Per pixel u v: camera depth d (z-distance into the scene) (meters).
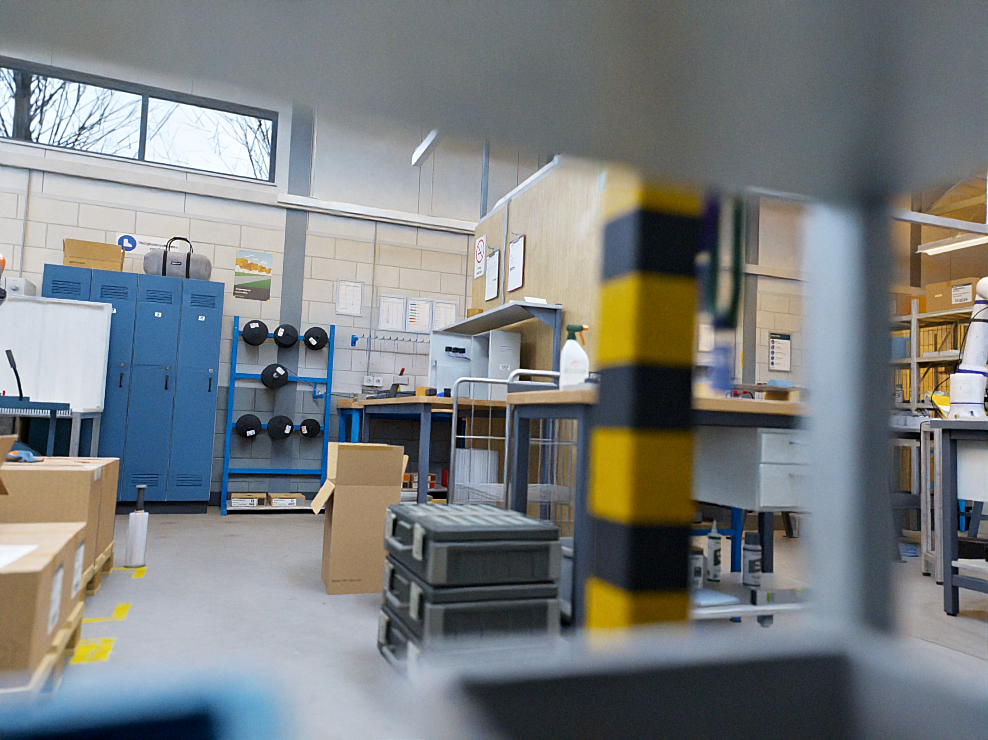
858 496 0.391
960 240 8.059
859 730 0.339
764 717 0.332
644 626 0.711
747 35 0.244
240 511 5.760
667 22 0.238
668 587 0.723
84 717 0.240
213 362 5.598
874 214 0.406
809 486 0.417
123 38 0.265
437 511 2.330
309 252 6.415
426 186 6.841
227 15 0.246
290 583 3.377
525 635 2.060
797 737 0.336
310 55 0.269
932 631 3.082
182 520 5.182
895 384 0.405
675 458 0.735
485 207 5.187
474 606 2.003
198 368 5.557
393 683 0.268
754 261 8.196
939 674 0.312
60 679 2.075
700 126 0.316
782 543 5.337
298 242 6.380
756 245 8.218
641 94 0.288
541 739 0.294
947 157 0.342
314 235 6.439
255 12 0.243
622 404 0.735
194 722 0.251
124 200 5.909
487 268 4.849
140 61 0.282
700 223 0.760
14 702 0.239
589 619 0.771
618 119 0.312
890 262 0.408
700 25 0.239
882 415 0.400
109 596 3.044
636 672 0.314
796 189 0.392
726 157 0.350
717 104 0.295
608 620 0.735
